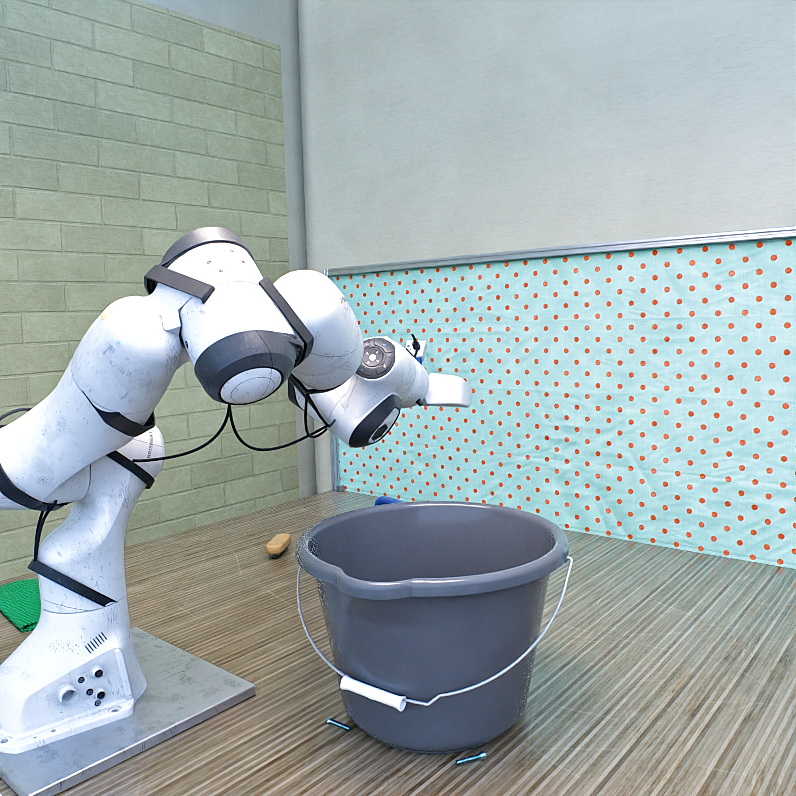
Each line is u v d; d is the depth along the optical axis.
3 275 1.680
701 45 1.533
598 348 1.649
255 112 2.218
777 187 1.466
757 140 1.481
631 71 1.640
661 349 1.555
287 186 2.331
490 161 1.911
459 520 1.079
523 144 1.842
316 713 0.954
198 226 2.084
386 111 2.125
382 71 2.120
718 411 1.489
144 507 1.993
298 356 0.820
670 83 1.585
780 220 1.469
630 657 1.081
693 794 0.759
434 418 1.976
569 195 1.773
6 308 1.690
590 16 1.689
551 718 0.923
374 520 1.068
